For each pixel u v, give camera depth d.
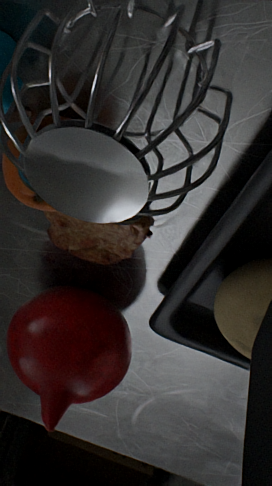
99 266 0.460
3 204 0.437
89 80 0.350
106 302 0.455
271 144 0.353
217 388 0.537
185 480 1.891
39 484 2.115
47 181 0.239
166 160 0.378
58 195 0.243
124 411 0.601
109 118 0.366
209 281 0.441
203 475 0.658
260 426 0.105
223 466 0.634
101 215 0.244
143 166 0.227
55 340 0.426
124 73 0.342
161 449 0.638
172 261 0.439
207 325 0.468
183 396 0.558
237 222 0.371
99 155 0.223
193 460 0.639
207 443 0.608
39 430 2.016
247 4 0.301
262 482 0.100
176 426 0.599
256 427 0.107
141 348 0.521
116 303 0.486
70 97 0.298
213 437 0.597
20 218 0.443
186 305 0.461
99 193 0.236
